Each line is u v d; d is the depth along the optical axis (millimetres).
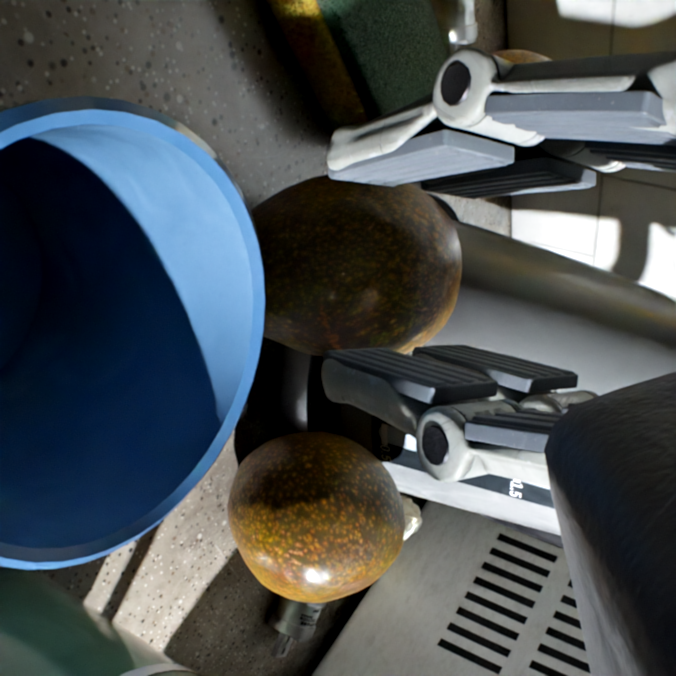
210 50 177
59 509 107
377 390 134
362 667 402
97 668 138
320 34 192
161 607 261
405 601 430
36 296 154
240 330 121
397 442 271
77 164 107
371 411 140
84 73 144
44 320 153
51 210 134
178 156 91
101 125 75
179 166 95
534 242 479
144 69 160
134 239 126
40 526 98
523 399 144
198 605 285
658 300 237
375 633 417
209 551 280
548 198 440
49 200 131
